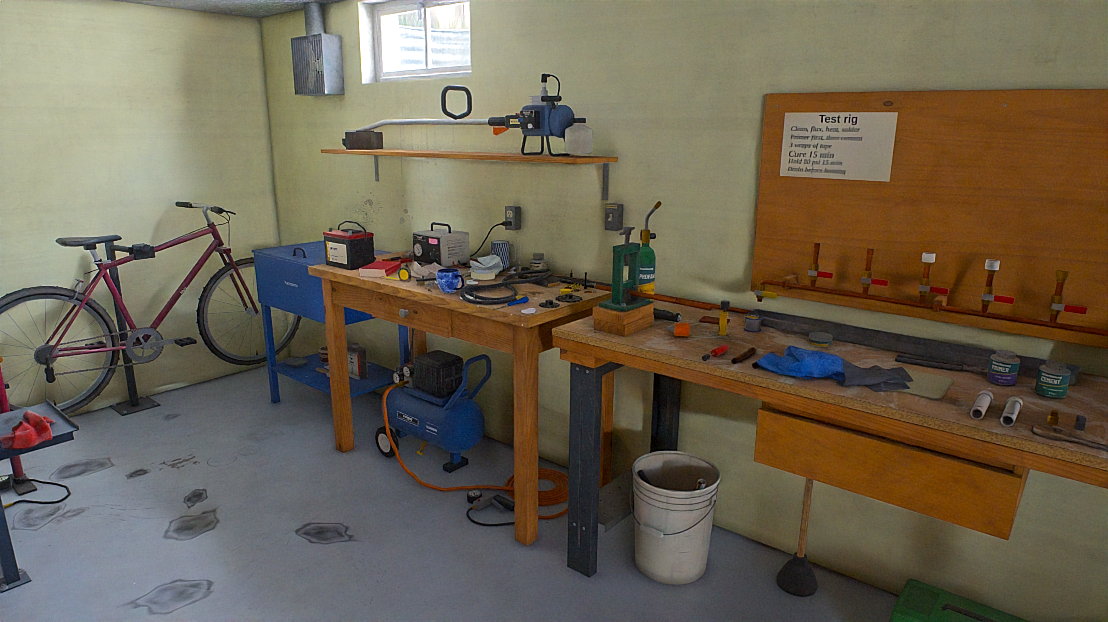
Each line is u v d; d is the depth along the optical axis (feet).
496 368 10.916
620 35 8.330
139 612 7.091
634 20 8.170
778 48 7.164
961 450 4.915
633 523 8.875
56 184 11.195
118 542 8.302
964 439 4.888
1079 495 6.198
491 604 7.322
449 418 9.718
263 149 13.854
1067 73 5.665
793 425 5.763
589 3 8.519
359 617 7.095
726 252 8.005
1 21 10.245
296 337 14.797
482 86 9.933
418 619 7.079
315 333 14.254
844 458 5.534
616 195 8.827
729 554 8.224
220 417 12.000
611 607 7.290
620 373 9.350
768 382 5.783
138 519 8.808
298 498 9.390
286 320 14.916
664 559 7.585
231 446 10.905
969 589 6.981
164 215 12.604
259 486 9.691
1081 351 5.985
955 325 6.604
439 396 9.944
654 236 7.818
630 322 7.019
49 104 10.923
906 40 6.391
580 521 7.691
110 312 12.171
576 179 9.184
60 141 11.132
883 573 7.537
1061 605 6.458
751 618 7.125
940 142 6.322
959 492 5.018
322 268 9.934
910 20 6.336
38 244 11.143
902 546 7.345
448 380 9.861
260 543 8.347
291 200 13.851
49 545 8.203
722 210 7.933
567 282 9.052
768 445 5.947
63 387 11.782
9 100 10.504
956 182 6.302
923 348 6.378
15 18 10.373
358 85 11.755
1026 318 5.925
